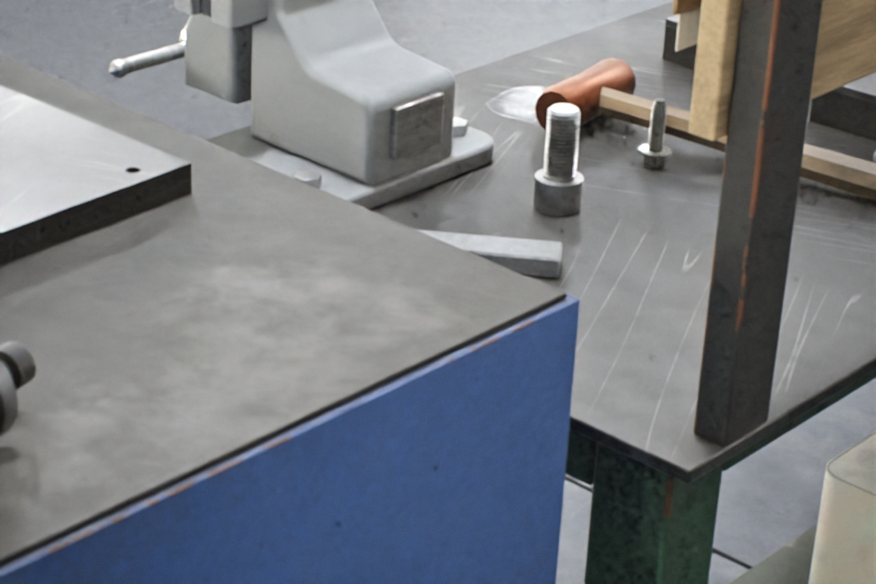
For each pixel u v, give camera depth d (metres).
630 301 1.173
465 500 0.869
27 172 0.934
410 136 1.274
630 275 1.204
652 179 1.335
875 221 1.291
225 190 0.963
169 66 3.847
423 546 0.857
